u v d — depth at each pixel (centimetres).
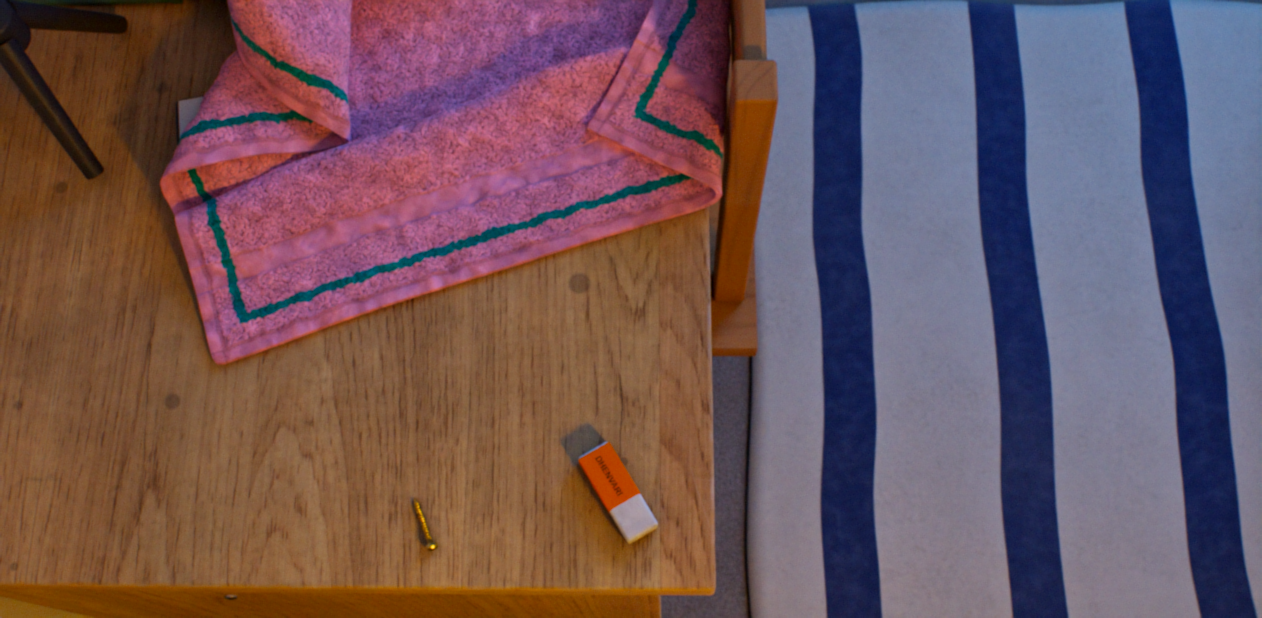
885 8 171.2
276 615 103.4
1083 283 157.3
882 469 150.5
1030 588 145.0
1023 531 147.3
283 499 77.6
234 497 77.8
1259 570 144.3
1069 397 152.5
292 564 76.2
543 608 95.0
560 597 87.6
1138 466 149.2
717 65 84.3
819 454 151.2
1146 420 151.1
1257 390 151.4
